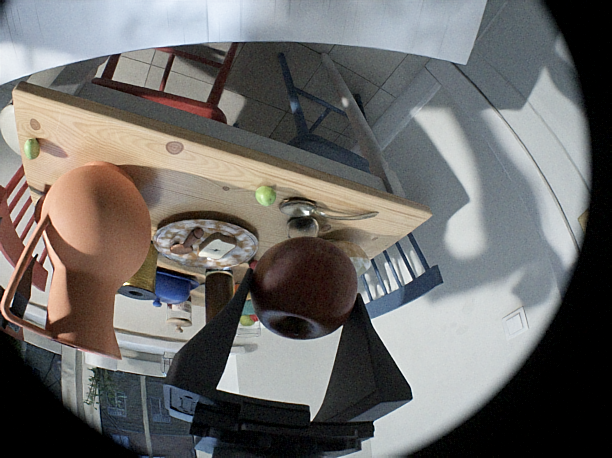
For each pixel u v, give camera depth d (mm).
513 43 687
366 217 488
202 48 972
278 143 498
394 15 230
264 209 448
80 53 219
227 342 108
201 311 863
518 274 552
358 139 724
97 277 249
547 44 540
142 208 321
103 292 247
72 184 262
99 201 266
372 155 669
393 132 1210
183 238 485
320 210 466
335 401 122
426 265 715
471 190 805
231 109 1195
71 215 244
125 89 572
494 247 665
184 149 339
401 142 1167
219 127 448
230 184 395
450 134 937
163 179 374
